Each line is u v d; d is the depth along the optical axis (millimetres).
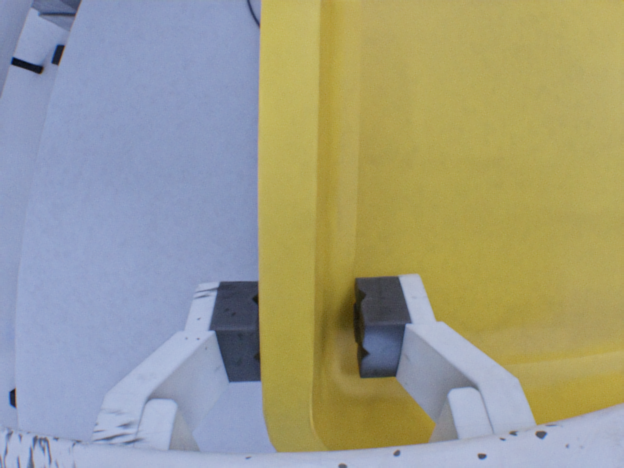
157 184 146
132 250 149
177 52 139
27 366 160
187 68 140
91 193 148
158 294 151
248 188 144
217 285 90
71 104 144
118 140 145
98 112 144
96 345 156
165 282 150
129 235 149
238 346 82
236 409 155
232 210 145
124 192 147
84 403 160
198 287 89
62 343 157
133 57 141
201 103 141
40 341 158
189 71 140
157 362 71
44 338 157
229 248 147
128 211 148
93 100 143
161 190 146
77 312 154
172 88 141
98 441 56
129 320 153
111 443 56
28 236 152
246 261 147
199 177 144
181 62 140
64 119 145
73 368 158
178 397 72
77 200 149
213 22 137
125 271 151
